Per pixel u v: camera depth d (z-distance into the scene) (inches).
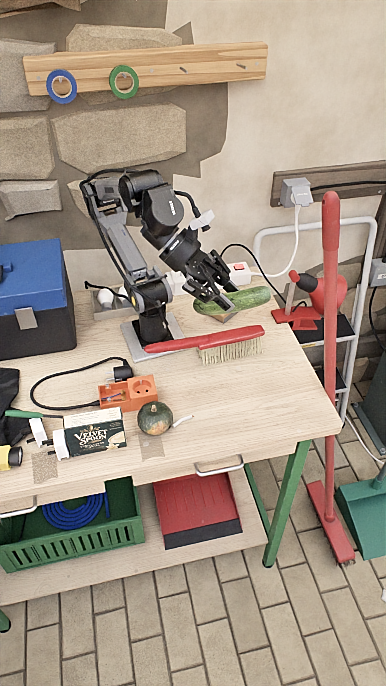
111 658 54.88
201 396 41.52
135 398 39.34
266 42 43.11
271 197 53.71
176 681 53.34
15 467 36.60
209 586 60.36
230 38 42.31
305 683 53.24
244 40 42.67
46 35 39.42
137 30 40.31
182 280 50.39
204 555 56.25
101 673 53.85
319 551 63.48
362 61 45.94
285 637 56.41
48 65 39.41
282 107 47.34
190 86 44.62
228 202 53.31
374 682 53.32
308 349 74.05
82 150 45.82
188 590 60.21
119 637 56.39
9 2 36.89
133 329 46.98
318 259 62.02
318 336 65.43
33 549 51.94
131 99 44.24
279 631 56.86
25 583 54.02
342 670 54.09
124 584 60.61
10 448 36.92
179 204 33.27
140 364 44.17
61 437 36.17
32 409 40.50
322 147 51.16
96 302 50.16
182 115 45.95
